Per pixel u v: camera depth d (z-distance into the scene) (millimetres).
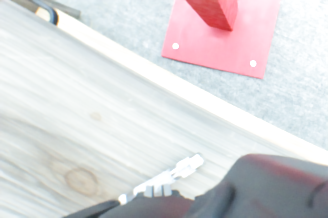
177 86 871
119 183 249
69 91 246
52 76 244
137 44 1075
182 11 1085
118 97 251
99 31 1059
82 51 250
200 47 1089
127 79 253
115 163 249
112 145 249
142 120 253
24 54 241
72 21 837
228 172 57
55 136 243
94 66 249
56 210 241
